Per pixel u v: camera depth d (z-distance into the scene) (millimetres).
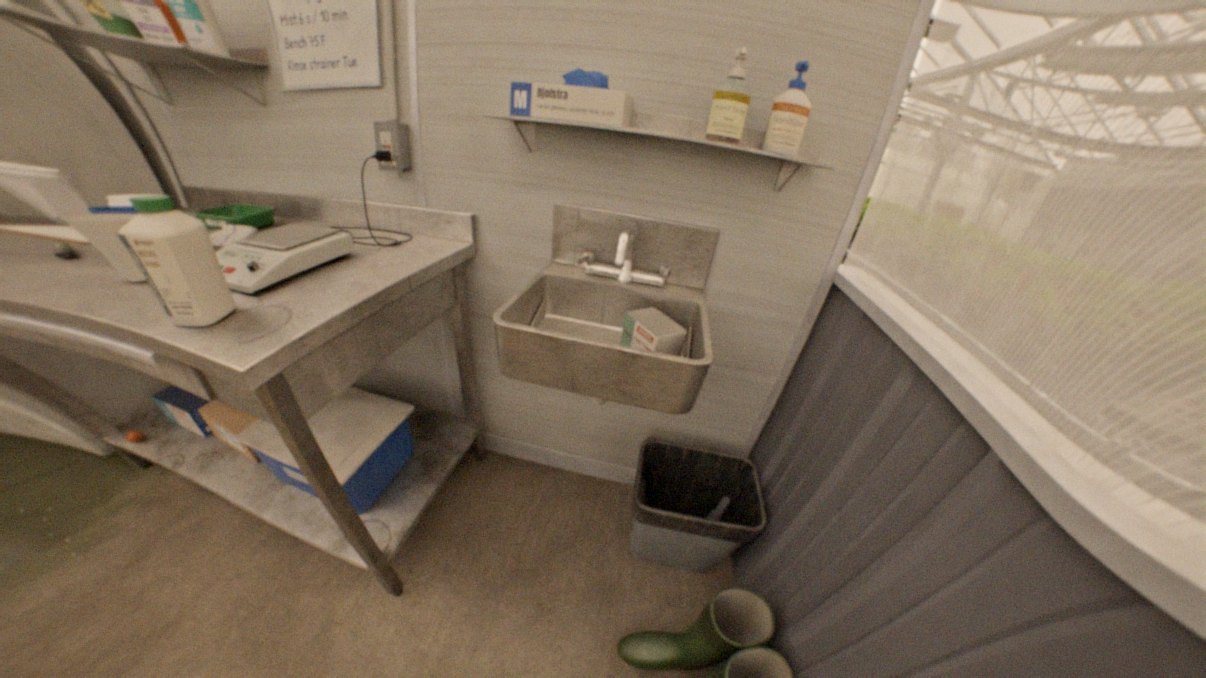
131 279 519
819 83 630
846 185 718
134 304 464
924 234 582
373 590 884
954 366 444
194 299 419
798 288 858
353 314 572
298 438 516
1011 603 280
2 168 667
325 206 945
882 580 464
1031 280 359
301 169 920
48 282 485
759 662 631
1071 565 245
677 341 746
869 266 757
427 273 762
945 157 537
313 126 845
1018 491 307
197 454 913
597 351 606
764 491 1018
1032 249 361
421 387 1303
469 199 890
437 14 670
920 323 564
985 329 424
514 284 999
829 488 685
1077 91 323
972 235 466
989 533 326
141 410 1043
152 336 405
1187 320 231
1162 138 261
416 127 810
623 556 1108
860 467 610
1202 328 225
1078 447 277
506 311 669
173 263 385
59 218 728
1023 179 379
